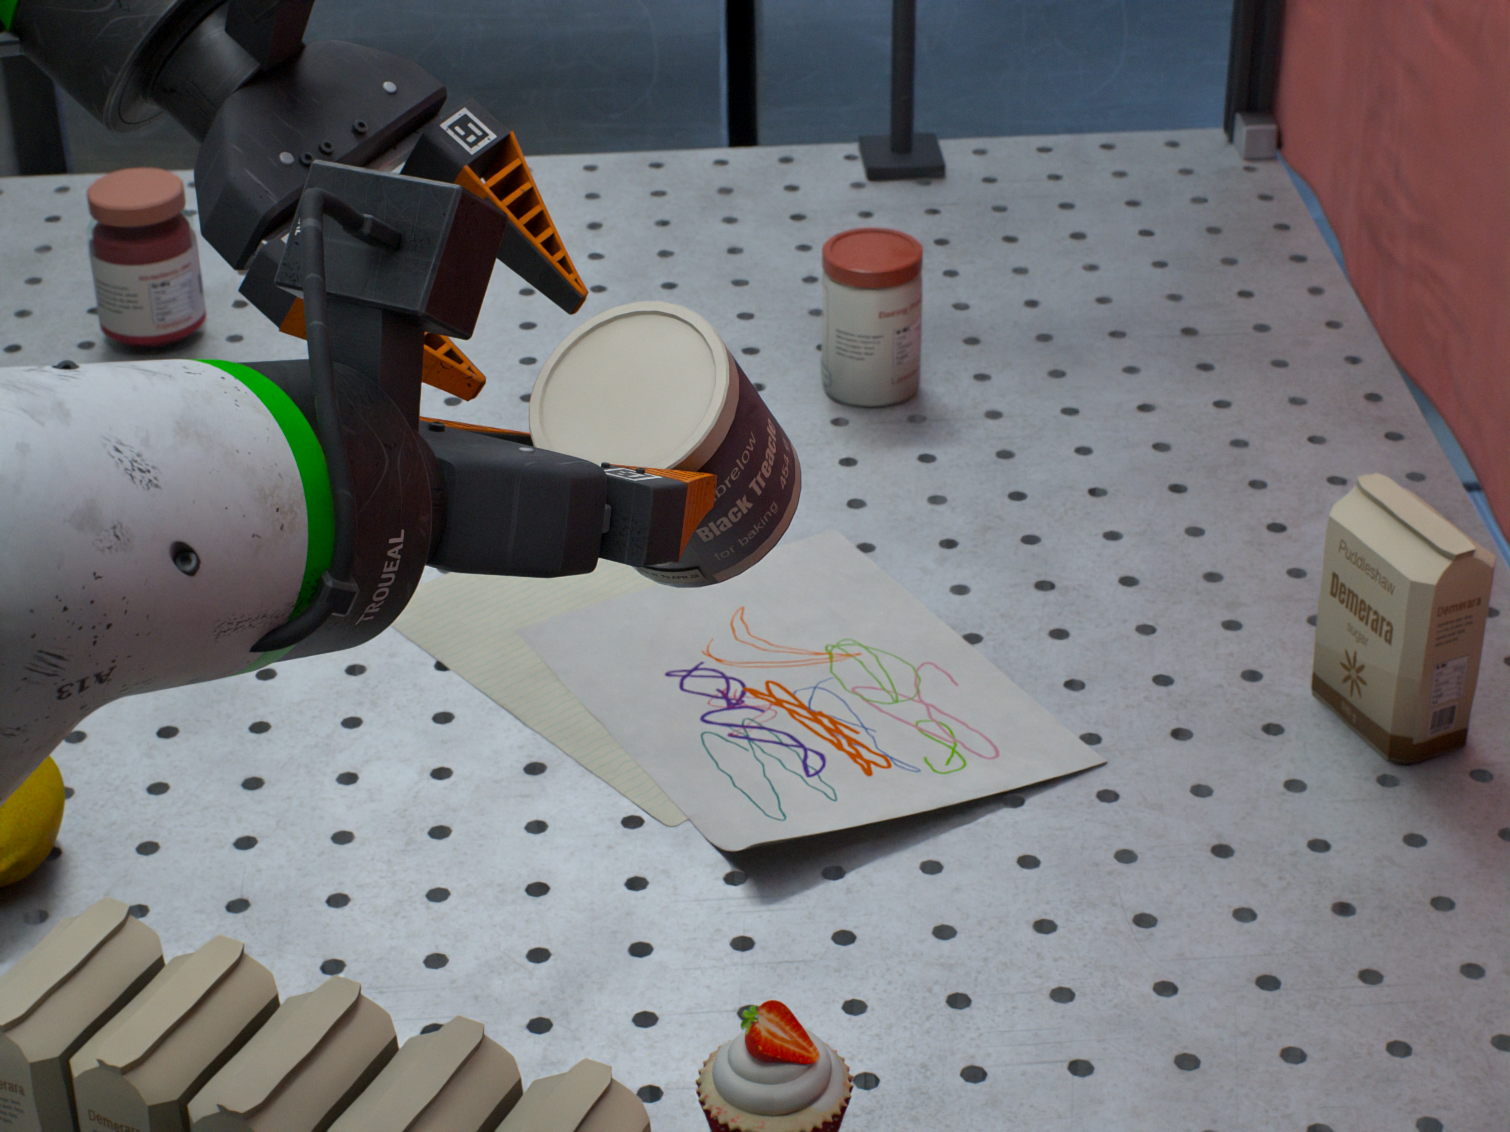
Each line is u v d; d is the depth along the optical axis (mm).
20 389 819
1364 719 1522
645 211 2104
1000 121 3117
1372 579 1483
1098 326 1941
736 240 2061
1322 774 1506
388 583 931
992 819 1476
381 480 920
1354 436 1810
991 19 3053
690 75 3063
